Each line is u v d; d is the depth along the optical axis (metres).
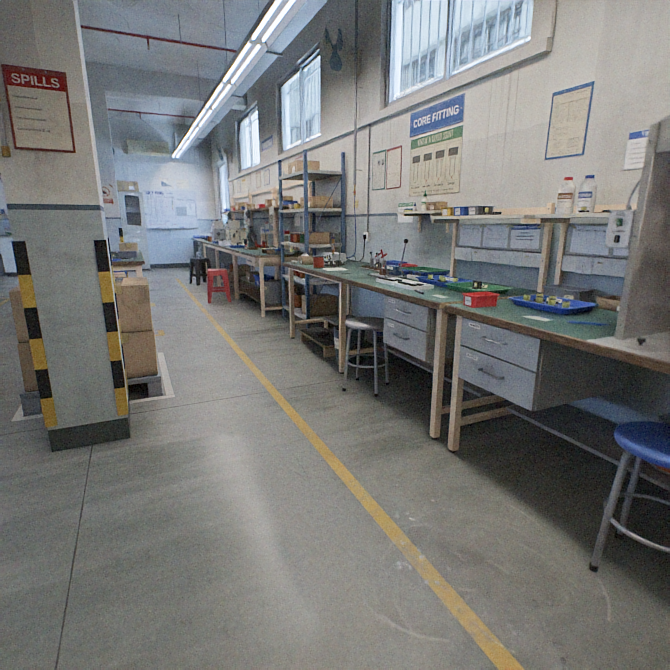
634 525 1.661
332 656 1.159
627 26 1.890
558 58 2.196
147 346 2.826
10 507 1.765
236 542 1.572
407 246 3.572
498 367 1.794
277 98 6.108
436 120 3.074
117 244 7.064
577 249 2.164
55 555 1.510
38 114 1.863
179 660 1.148
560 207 2.057
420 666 1.133
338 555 1.511
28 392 2.589
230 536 1.602
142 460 2.114
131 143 9.913
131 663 1.141
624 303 1.387
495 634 1.221
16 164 1.872
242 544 1.562
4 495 1.842
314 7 3.758
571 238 2.188
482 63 2.767
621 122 1.955
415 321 2.300
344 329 3.242
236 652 1.170
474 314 1.855
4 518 1.699
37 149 1.887
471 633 1.224
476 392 2.465
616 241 1.387
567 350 1.669
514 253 2.500
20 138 1.855
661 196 1.335
